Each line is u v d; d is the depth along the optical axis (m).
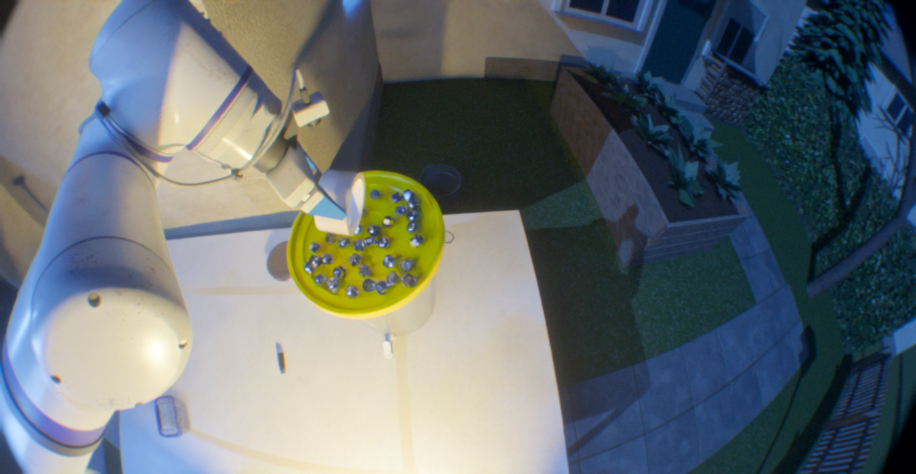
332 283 0.456
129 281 0.057
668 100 1.957
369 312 0.428
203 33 0.120
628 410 1.288
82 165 0.060
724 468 0.865
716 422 1.103
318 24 1.054
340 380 0.690
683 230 1.412
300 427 0.600
